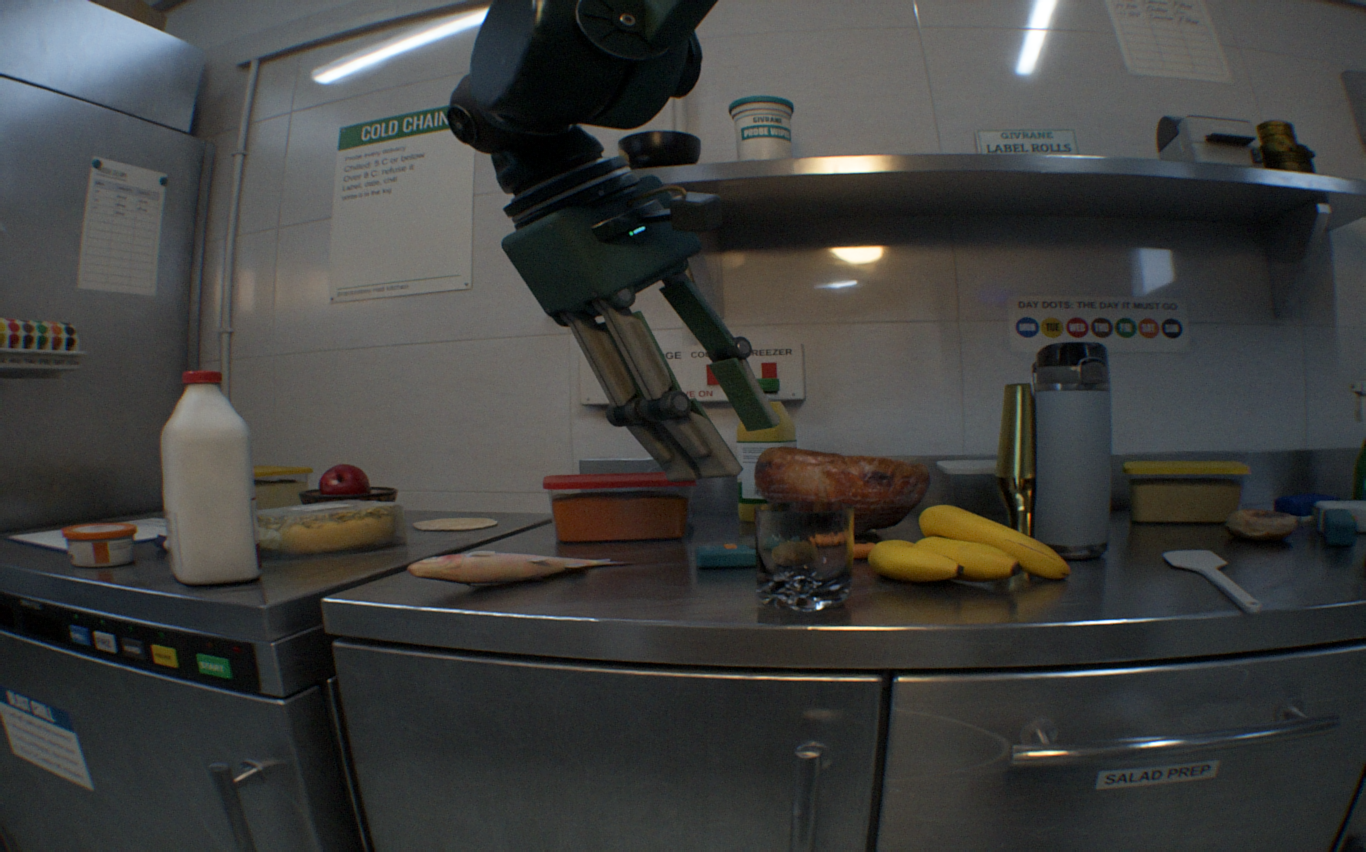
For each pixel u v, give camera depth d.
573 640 0.645
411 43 1.430
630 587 0.760
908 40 1.210
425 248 1.431
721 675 0.624
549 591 0.746
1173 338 1.139
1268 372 1.098
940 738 0.583
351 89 1.466
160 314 1.439
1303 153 0.888
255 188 1.531
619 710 0.644
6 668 0.801
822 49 1.247
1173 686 0.535
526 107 0.422
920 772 0.587
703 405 1.330
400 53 1.437
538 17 0.375
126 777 0.749
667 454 0.589
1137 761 0.543
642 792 0.644
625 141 1.104
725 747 0.624
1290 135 0.904
